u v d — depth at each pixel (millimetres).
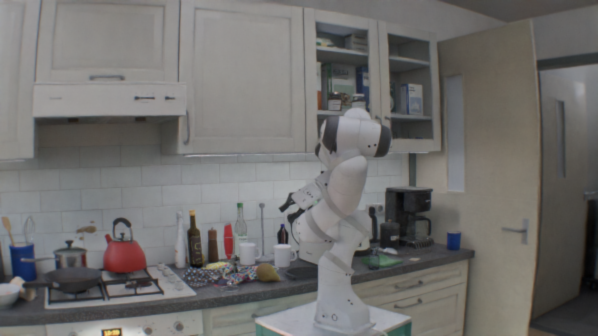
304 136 2162
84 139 2025
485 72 2339
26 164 1899
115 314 1526
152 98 1703
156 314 1597
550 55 3093
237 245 2322
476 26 3234
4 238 1853
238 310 1791
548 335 3094
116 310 1527
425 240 2523
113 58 1746
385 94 2377
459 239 2401
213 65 1946
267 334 1546
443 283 2322
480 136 2407
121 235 1937
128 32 1767
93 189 2054
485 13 3234
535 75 2037
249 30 2015
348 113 1473
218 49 1952
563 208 3607
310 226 1484
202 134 1943
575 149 3691
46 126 1937
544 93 3401
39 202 1933
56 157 1966
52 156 1957
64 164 1985
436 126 2559
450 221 2644
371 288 2102
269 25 2059
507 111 2221
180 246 2140
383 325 1487
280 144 2106
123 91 1650
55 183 1967
